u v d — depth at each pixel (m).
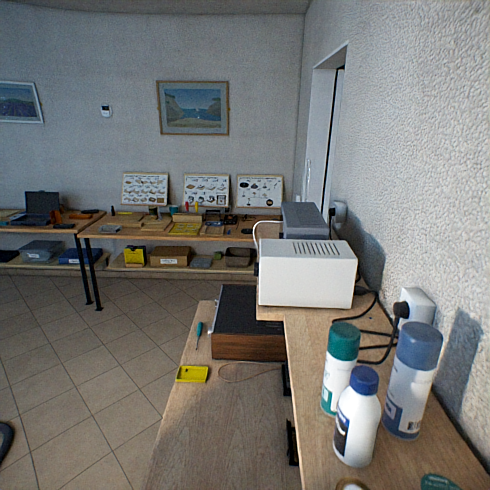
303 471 0.493
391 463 0.507
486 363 0.510
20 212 3.413
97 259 3.485
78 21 2.863
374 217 0.993
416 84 0.754
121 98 3.068
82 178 3.370
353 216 1.207
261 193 3.229
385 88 0.938
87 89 3.054
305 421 0.569
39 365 2.499
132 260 3.335
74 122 3.169
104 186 3.389
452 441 0.545
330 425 0.563
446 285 0.613
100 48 2.925
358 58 1.208
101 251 3.582
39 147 3.275
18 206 3.518
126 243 3.618
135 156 3.259
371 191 1.026
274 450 0.984
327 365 0.555
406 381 0.504
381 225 0.936
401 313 0.673
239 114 3.067
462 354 0.565
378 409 0.470
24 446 1.937
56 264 3.394
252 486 0.894
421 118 0.725
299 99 2.990
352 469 0.497
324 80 2.277
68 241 3.643
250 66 2.916
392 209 0.864
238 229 2.989
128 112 3.110
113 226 2.920
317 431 0.552
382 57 0.970
